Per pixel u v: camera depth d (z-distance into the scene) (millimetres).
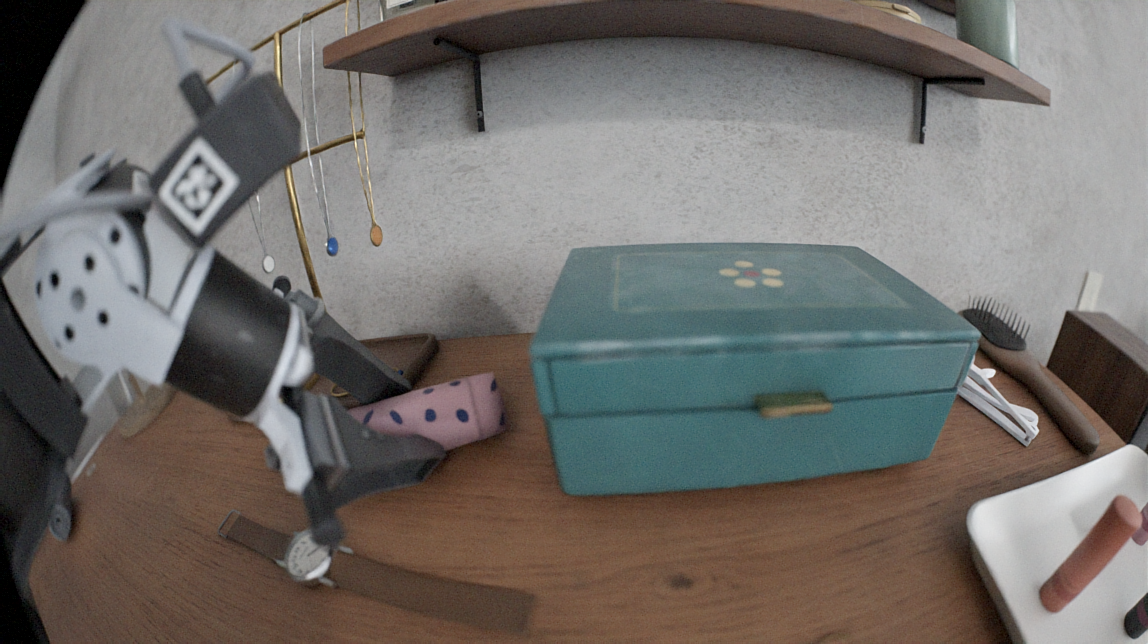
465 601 148
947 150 305
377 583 149
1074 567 97
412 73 250
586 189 322
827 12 170
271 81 70
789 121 298
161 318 63
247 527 158
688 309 174
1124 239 342
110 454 172
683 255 243
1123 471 153
